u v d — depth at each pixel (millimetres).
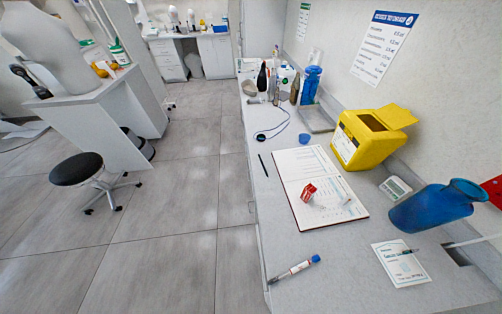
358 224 484
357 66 744
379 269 404
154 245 1252
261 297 1022
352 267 409
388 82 605
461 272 396
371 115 627
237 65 1603
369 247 440
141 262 1173
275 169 643
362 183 586
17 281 1111
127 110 1715
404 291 374
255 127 849
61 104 1141
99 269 1149
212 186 1627
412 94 527
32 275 1133
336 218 482
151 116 1897
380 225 480
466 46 394
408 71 531
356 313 350
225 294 1037
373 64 658
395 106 545
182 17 3163
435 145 479
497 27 346
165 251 1220
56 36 1007
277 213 514
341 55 848
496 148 365
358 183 587
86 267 1159
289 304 363
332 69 938
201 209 1454
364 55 698
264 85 1109
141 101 1731
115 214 1440
